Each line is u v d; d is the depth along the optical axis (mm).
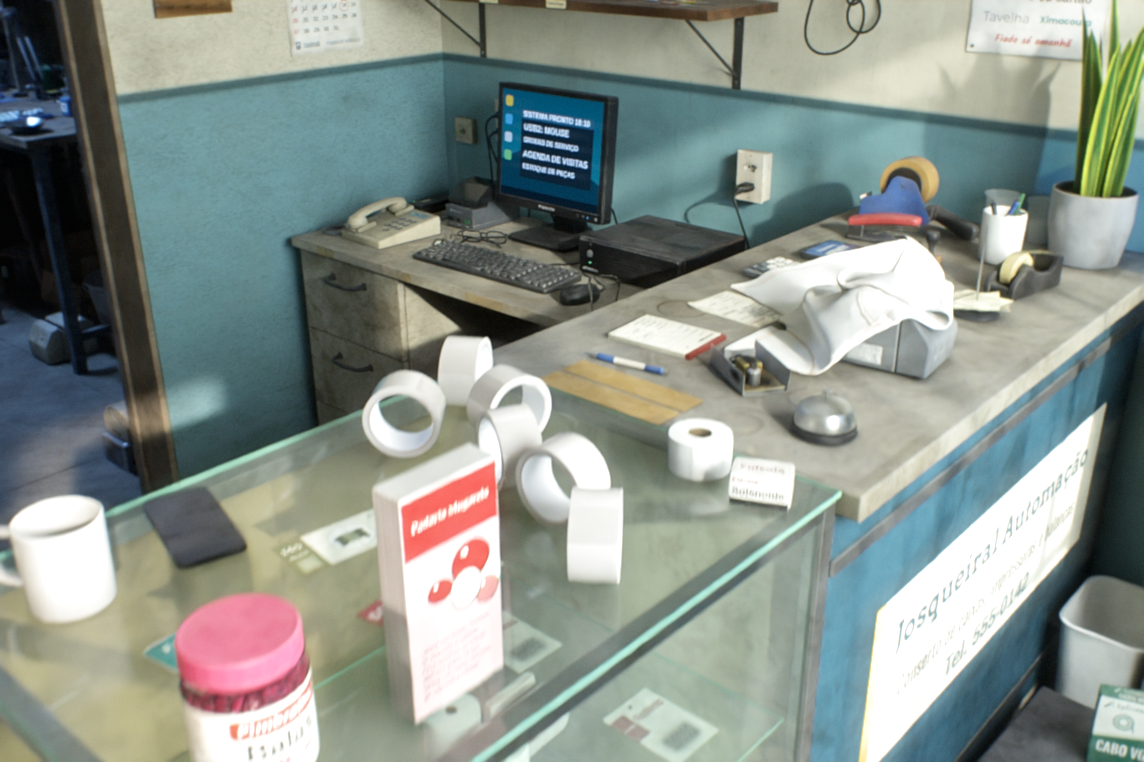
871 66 2392
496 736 927
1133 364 2198
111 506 3164
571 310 2441
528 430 1253
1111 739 1936
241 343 3000
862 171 2480
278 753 834
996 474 1729
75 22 2557
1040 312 1838
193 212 2791
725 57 2625
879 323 1541
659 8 2385
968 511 1674
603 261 2618
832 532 1320
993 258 2066
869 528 1400
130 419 3018
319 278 2959
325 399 3120
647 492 1506
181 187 2749
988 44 2212
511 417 1259
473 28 3140
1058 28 2117
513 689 1401
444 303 2874
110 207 2720
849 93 2445
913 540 1530
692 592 1152
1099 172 2001
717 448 1299
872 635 1508
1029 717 2084
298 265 3072
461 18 3160
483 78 3173
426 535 871
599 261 2626
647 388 1557
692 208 2822
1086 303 1878
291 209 3007
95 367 4096
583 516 1073
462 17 3156
